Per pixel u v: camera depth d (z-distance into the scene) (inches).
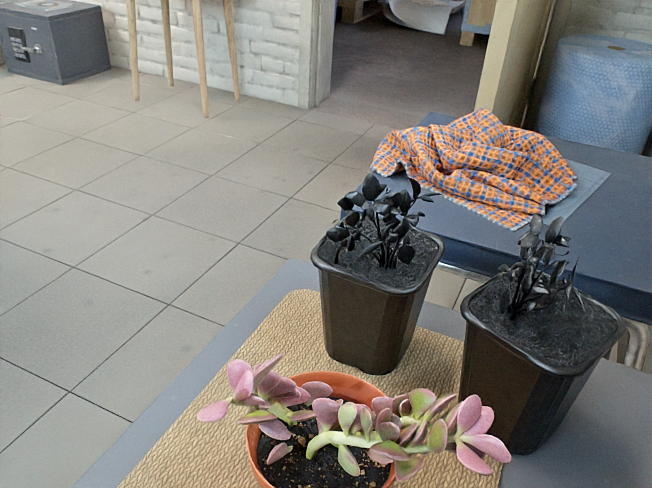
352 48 131.93
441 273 58.45
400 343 19.36
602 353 15.27
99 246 59.38
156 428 17.99
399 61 124.69
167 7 94.48
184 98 98.11
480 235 28.82
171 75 101.63
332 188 72.95
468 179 31.41
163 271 56.30
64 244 59.35
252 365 20.28
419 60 126.21
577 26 73.15
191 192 70.15
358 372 20.25
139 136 83.61
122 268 56.37
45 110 90.27
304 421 15.14
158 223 63.74
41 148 78.47
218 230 63.15
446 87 110.81
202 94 88.95
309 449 13.85
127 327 49.31
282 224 64.93
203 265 57.49
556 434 18.60
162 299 52.69
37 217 63.49
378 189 17.40
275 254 59.80
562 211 31.32
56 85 100.32
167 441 17.43
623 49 62.31
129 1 86.76
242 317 22.64
